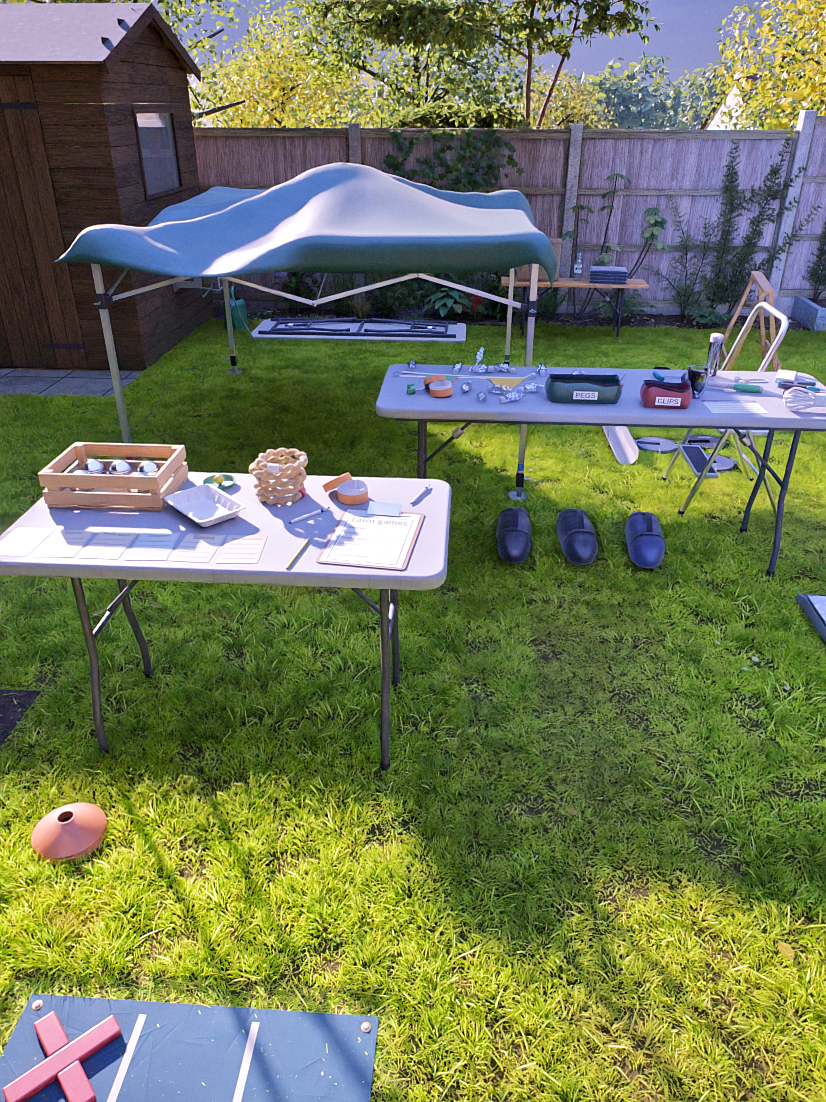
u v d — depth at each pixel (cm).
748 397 318.6
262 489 230.4
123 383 575.4
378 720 260.8
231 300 669.8
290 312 765.9
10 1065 166.9
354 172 426.0
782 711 264.4
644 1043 171.6
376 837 219.6
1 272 572.7
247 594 327.5
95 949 190.0
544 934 193.2
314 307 783.4
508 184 722.3
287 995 180.6
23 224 555.9
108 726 256.3
